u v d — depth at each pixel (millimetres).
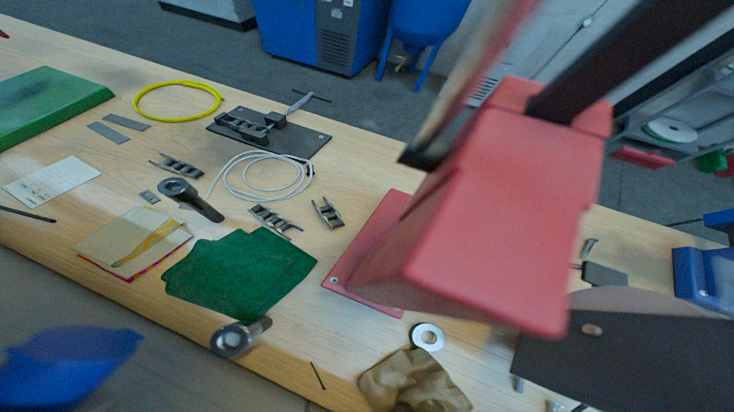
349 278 340
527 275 91
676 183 1718
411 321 353
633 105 1869
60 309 265
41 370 111
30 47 639
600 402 186
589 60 110
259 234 400
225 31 2418
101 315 291
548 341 254
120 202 423
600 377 196
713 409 140
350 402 301
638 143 1916
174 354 274
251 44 2323
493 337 348
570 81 120
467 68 76
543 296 87
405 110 1954
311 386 307
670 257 432
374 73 2196
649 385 168
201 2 2275
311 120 560
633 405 169
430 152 171
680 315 177
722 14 85
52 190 426
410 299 137
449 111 105
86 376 121
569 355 227
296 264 377
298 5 1689
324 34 1802
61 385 114
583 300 257
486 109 145
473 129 136
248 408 233
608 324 215
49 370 112
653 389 166
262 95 1943
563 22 1609
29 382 108
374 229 382
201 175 463
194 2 2304
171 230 389
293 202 444
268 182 463
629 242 443
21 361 105
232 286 332
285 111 570
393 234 195
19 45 641
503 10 54
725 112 1698
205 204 348
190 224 410
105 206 418
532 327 84
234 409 222
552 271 92
